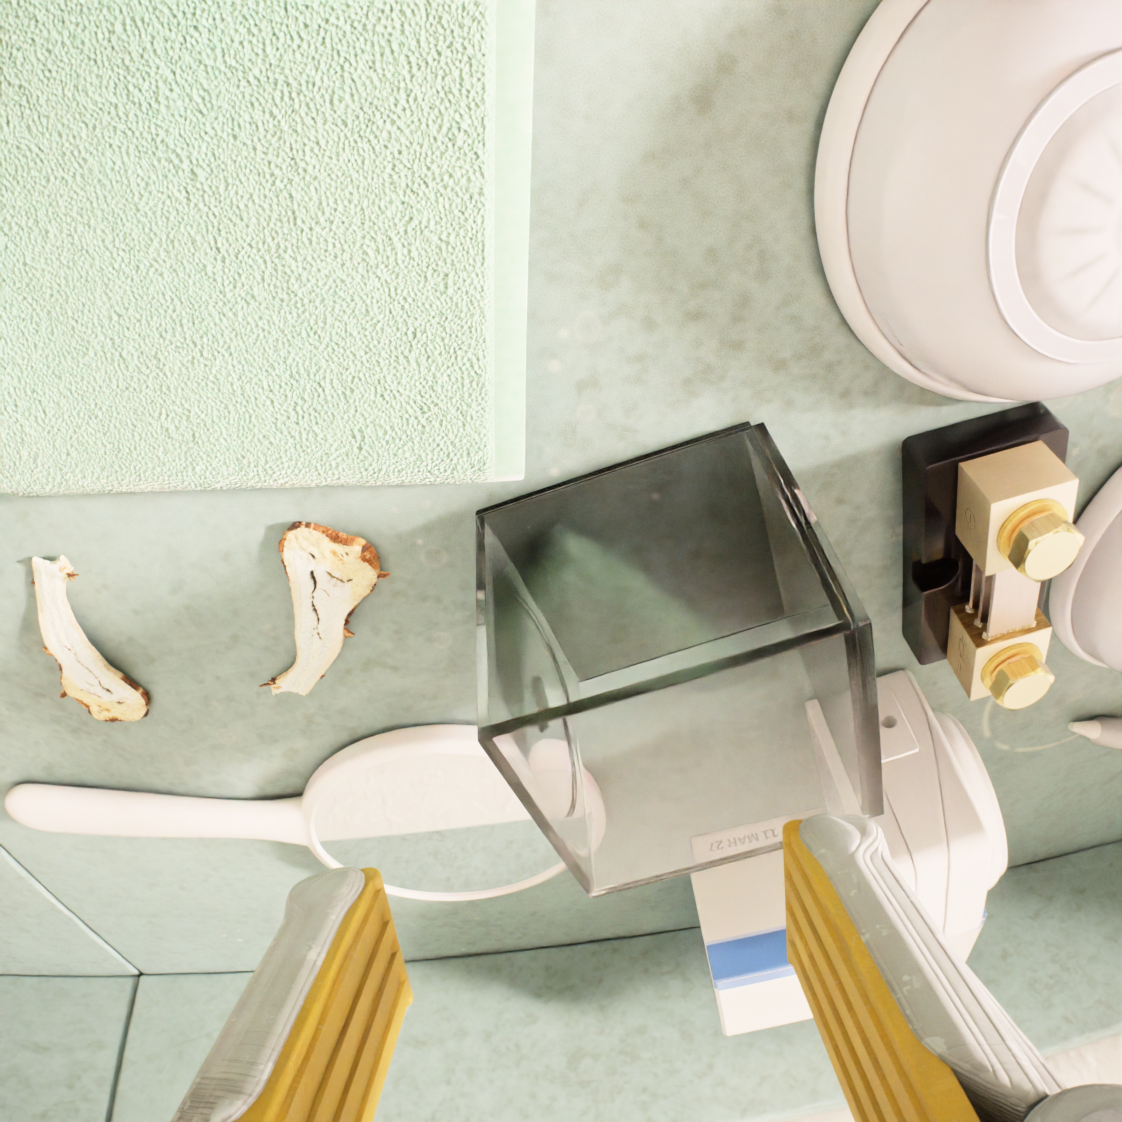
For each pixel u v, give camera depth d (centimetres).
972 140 13.1
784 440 20.7
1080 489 22.6
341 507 20.9
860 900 8.8
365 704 26.1
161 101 13.2
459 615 23.8
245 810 28.3
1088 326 15.2
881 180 14.5
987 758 32.1
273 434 18.0
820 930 9.1
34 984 39.2
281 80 13.3
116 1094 34.4
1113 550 22.4
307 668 24.3
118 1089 34.6
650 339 18.5
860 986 7.8
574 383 19.1
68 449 17.5
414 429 18.3
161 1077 35.1
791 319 18.4
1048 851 39.3
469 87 13.8
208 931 36.4
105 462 17.8
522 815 29.4
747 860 31.8
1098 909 37.0
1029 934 36.7
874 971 7.7
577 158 15.6
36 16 11.8
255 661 24.3
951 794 23.1
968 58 12.6
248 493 20.3
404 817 28.9
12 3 11.5
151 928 36.0
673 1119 32.6
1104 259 13.9
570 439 20.1
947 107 13.1
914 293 15.7
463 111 14.1
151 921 35.5
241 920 35.7
